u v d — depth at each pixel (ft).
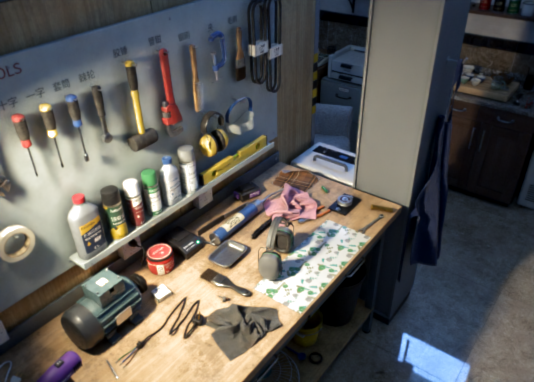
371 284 8.366
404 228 7.858
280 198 7.679
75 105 4.879
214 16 6.227
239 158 7.287
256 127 7.773
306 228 7.090
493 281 10.075
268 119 7.968
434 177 7.476
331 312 8.151
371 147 7.580
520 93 11.330
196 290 6.107
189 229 7.128
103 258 6.181
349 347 8.785
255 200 7.366
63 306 5.845
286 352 7.957
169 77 5.775
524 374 8.259
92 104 5.221
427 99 6.617
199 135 6.650
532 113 10.592
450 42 6.584
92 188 5.591
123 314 5.426
